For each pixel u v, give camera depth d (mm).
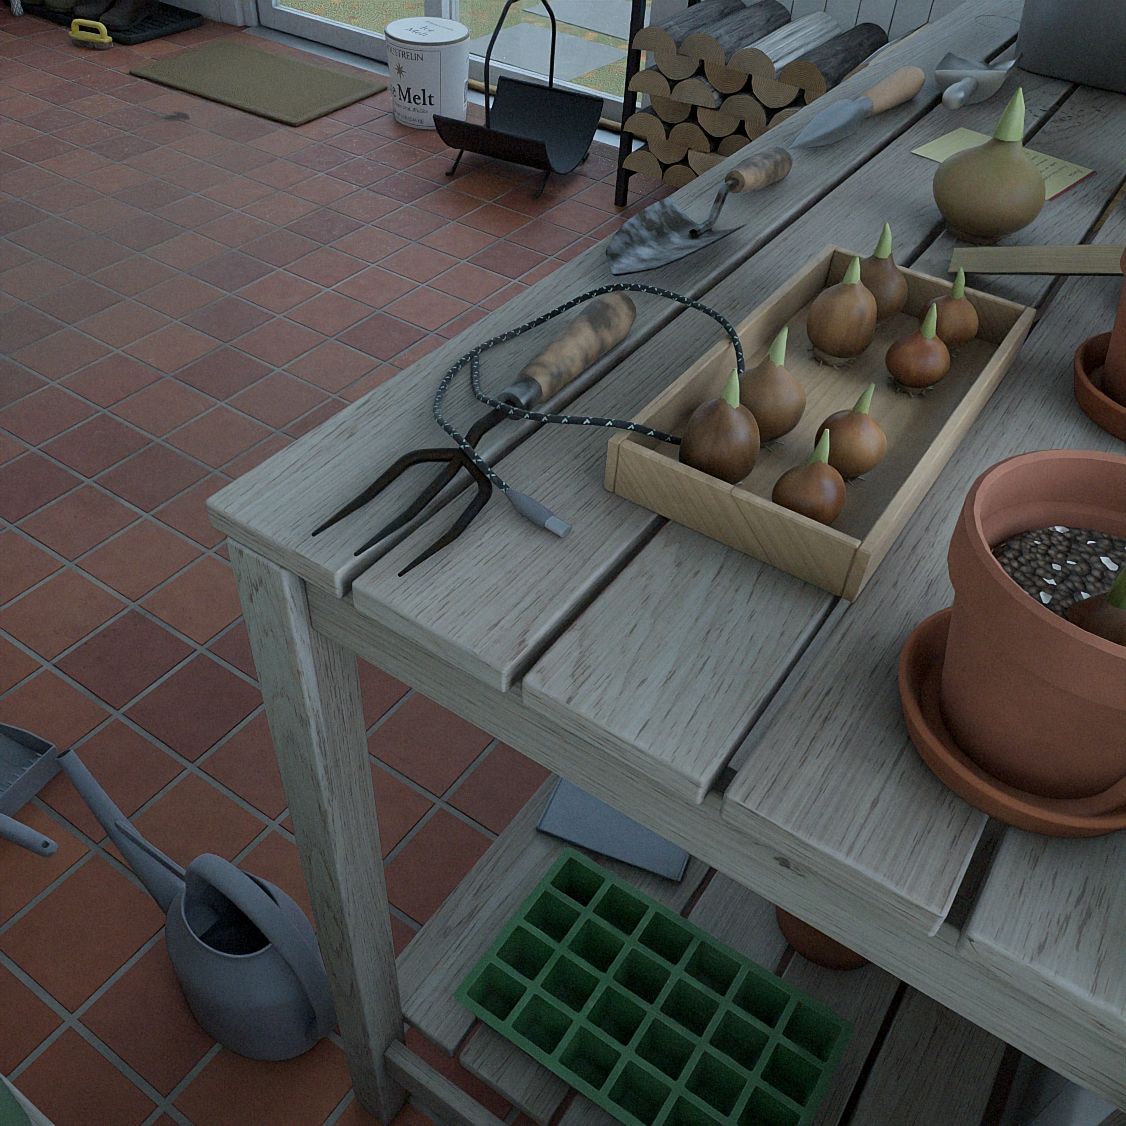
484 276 2522
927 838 419
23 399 2051
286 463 576
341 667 632
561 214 2800
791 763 443
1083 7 1088
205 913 1198
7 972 1215
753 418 545
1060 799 427
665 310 724
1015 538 425
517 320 703
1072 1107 885
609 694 466
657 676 475
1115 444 632
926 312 673
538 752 519
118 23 3682
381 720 1517
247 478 564
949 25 1283
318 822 716
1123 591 370
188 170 2882
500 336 678
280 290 2420
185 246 2554
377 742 1486
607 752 464
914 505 560
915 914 403
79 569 1713
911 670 459
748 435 536
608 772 492
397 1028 1005
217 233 2614
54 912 1273
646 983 1034
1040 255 734
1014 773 422
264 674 628
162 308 2333
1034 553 416
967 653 410
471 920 1082
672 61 2509
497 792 1434
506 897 1103
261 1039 1116
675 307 733
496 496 564
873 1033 1017
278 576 547
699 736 451
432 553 518
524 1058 982
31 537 1763
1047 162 963
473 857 1358
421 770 1454
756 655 488
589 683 470
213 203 2738
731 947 1075
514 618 497
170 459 1936
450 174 2936
